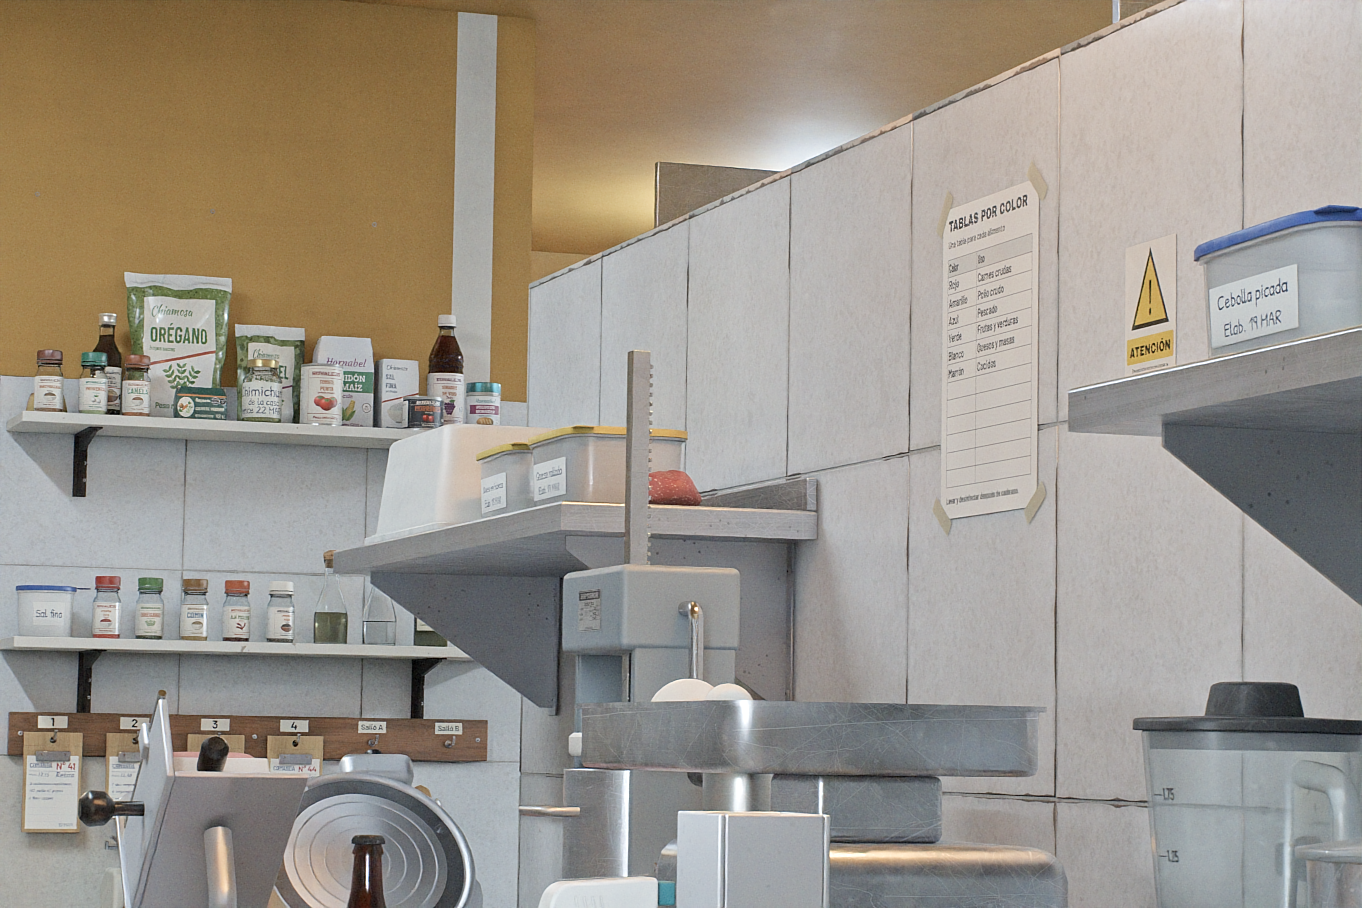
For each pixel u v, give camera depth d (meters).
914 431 3.174
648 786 2.998
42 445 5.700
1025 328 2.942
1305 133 2.489
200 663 5.763
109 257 5.771
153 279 5.742
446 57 6.007
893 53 6.322
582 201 8.099
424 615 4.197
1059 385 2.874
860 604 3.285
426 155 5.980
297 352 5.824
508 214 6.023
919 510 3.154
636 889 2.175
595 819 3.030
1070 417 2.212
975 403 3.038
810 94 6.730
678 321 3.853
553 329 4.332
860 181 3.334
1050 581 2.874
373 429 5.694
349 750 5.821
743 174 4.492
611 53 6.362
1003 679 2.957
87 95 5.780
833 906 2.238
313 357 5.834
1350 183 2.424
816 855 1.856
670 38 6.219
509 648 4.232
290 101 5.902
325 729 5.809
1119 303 2.771
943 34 6.147
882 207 3.276
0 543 5.663
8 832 5.629
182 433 5.670
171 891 3.884
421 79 5.988
